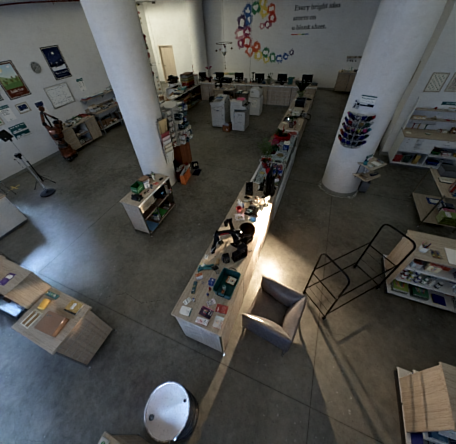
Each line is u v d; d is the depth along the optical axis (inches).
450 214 174.09
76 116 335.15
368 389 110.89
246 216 152.56
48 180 273.15
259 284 155.66
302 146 297.01
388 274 134.62
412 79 228.39
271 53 469.59
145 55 168.37
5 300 147.85
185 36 512.05
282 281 156.26
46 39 279.33
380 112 160.82
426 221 180.49
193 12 445.92
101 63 352.71
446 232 179.06
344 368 117.59
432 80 210.38
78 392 116.69
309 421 103.71
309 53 444.89
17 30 251.92
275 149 205.98
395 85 148.27
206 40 500.78
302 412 106.06
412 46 133.35
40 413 111.43
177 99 404.66
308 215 202.01
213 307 108.02
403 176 236.42
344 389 111.36
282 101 402.18
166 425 84.89
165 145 212.86
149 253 181.07
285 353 124.14
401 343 124.49
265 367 119.91
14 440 104.36
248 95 418.44
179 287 157.51
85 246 190.57
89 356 122.14
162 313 144.62
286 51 457.26
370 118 158.07
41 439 104.41
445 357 118.76
